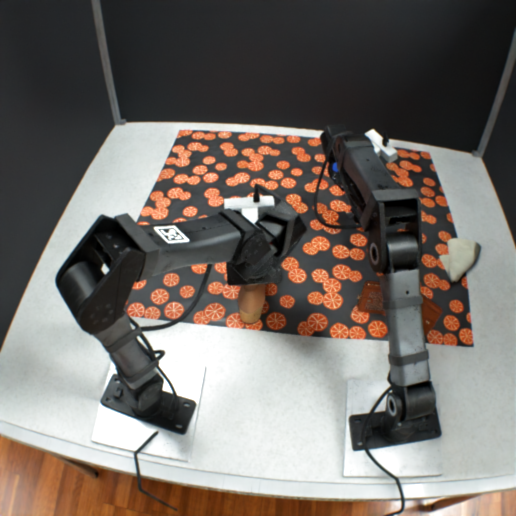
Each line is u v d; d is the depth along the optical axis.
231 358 0.884
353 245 1.078
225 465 0.742
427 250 1.071
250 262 0.664
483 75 1.110
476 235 1.111
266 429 0.789
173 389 0.783
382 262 0.675
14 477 1.316
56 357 0.870
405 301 0.679
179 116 1.406
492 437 0.753
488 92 1.154
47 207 1.056
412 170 1.278
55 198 1.094
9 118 0.807
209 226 0.598
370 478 0.721
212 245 0.576
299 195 1.190
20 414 0.777
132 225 0.509
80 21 1.009
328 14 1.056
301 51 1.169
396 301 0.678
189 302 0.968
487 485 0.690
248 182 1.222
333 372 0.865
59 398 0.810
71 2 0.925
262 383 0.850
